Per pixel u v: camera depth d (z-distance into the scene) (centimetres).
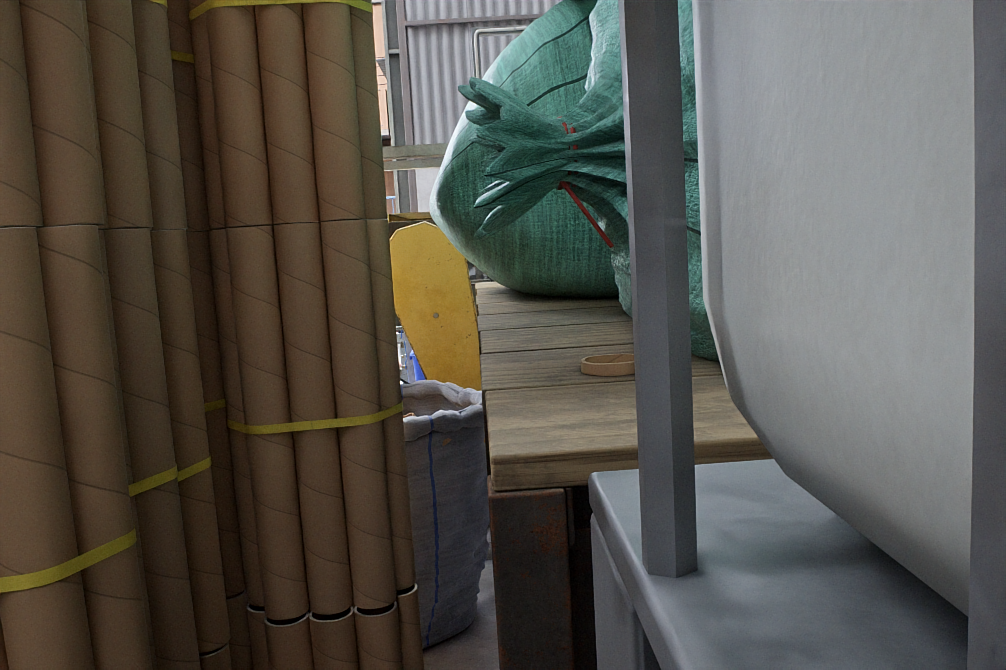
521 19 870.2
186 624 92.4
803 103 15.9
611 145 89.9
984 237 6.9
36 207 66.6
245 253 111.7
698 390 70.9
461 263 266.2
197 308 121.9
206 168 117.3
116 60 85.7
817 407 17.0
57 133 69.0
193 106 121.6
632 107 21.7
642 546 23.9
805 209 16.2
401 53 871.7
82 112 70.6
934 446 12.4
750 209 19.4
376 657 118.9
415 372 411.2
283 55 110.7
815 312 16.0
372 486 118.2
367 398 116.9
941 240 11.5
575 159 94.0
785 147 17.0
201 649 109.6
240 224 112.5
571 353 96.0
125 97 86.6
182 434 106.2
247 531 121.8
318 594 118.9
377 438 118.4
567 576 55.1
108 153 86.1
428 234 264.7
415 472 207.3
